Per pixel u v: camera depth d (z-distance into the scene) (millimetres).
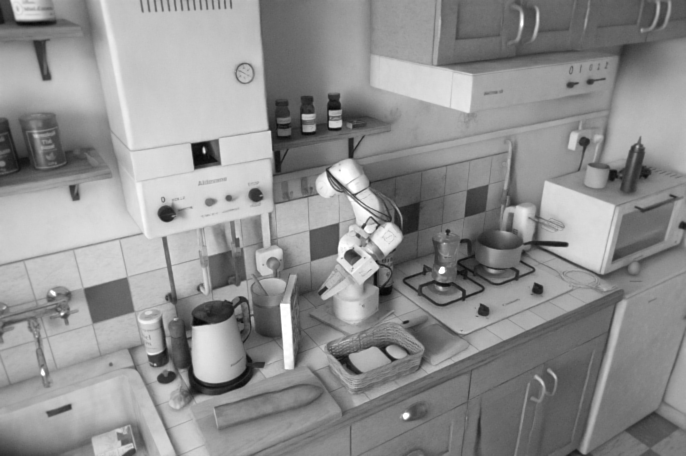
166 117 1272
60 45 1300
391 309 1864
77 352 1609
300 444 1388
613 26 1824
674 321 2331
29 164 1298
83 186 1448
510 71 1466
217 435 1352
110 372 1579
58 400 1496
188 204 1382
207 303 1515
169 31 1204
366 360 1565
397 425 1609
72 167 1276
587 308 1894
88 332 1603
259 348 1695
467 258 2167
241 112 1362
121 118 1247
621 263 2141
